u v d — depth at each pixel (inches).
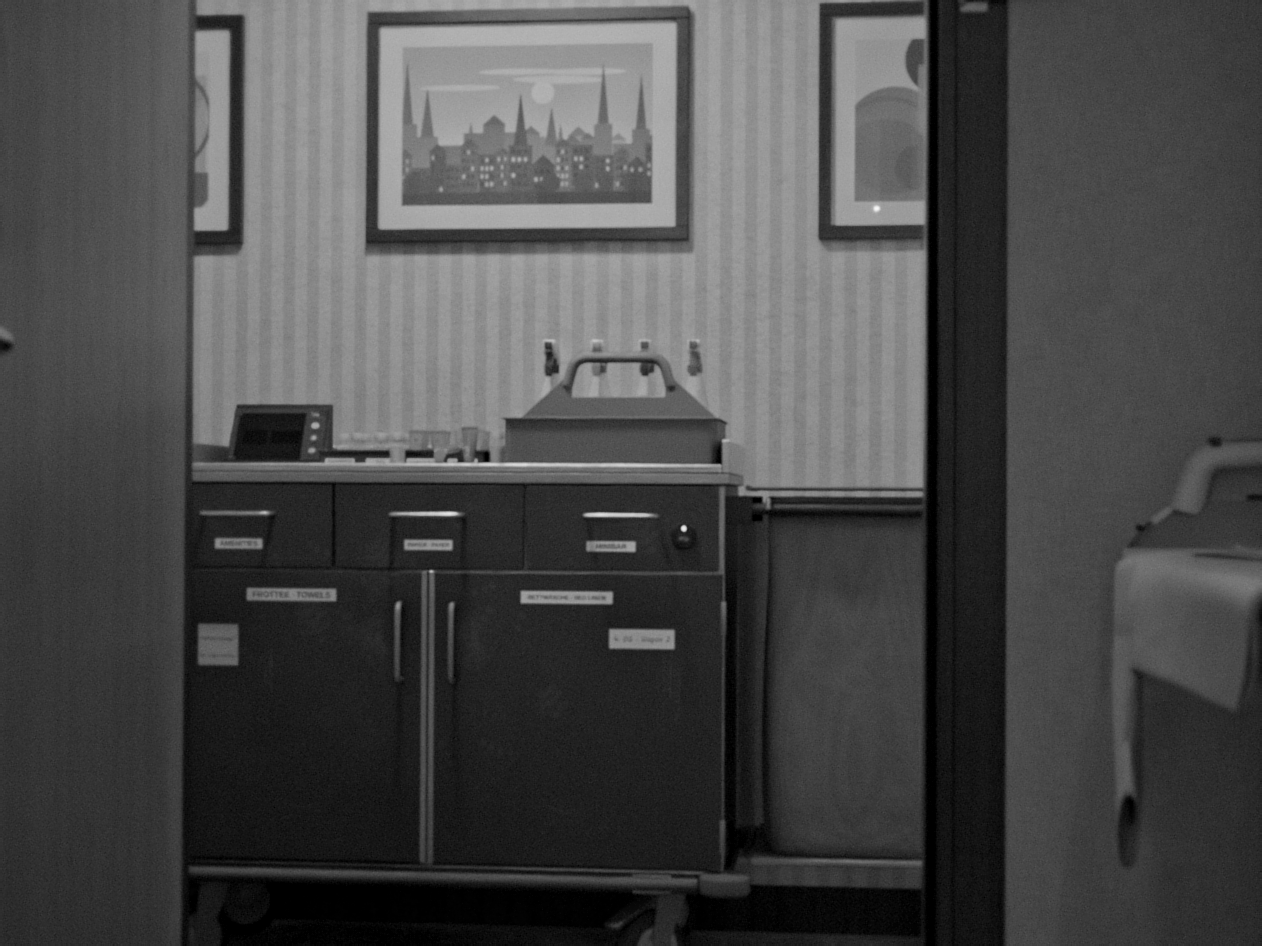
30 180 77.27
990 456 94.59
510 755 150.06
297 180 177.15
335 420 176.51
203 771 152.43
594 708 149.47
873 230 171.03
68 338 81.58
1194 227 94.07
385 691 151.09
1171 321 94.12
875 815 149.83
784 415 172.53
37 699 78.27
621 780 149.20
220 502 152.58
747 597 172.64
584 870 150.14
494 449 156.81
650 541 149.22
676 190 172.73
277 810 151.81
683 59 172.82
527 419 151.62
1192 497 89.32
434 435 167.74
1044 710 94.47
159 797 94.22
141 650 91.38
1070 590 94.42
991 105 94.81
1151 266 94.25
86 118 83.63
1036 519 94.63
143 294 91.44
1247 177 93.86
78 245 82.72
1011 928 94.49
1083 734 94.27
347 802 151.27
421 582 150.93
